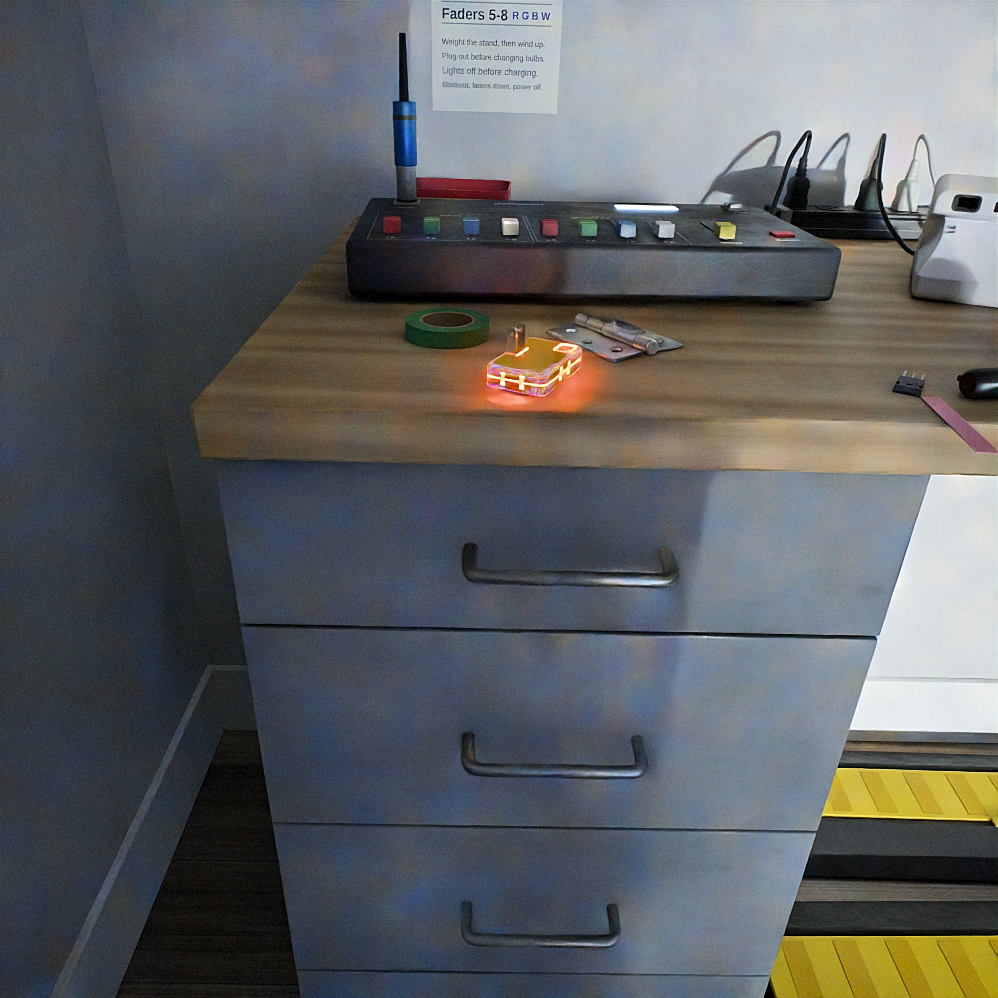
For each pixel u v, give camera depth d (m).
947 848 1.211
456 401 0.470
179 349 1.097
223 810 1.270
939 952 1.049
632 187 0.998
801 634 0.566
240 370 0.506
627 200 1.005
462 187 0.953
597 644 0.564
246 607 0.548
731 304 0.676
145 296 1.062
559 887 0.692
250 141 0.972
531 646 0.565
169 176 0.990
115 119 0.960
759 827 0.656
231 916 1.116
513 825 0.654
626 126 0.965
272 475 0.499
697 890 0.695
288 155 0.979
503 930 0.721
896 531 0.520
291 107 0.954
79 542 0.928
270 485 0.502
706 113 0.958
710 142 0.973
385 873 0.683
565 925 0.718
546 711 0.594
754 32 0.918
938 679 1.378
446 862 0.676
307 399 0.467
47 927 0.877
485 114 0.958
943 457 0.472
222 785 1.314
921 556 1.263
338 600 0.545
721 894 0.697
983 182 0.701
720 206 0.817
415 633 0.559
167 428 1.154
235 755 1.370
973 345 0.592
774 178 0.993
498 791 0.635
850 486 0.504
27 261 0.812
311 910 0.707
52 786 0.881
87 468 0.943
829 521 0.516
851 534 0.521
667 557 0.514
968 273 0.682
